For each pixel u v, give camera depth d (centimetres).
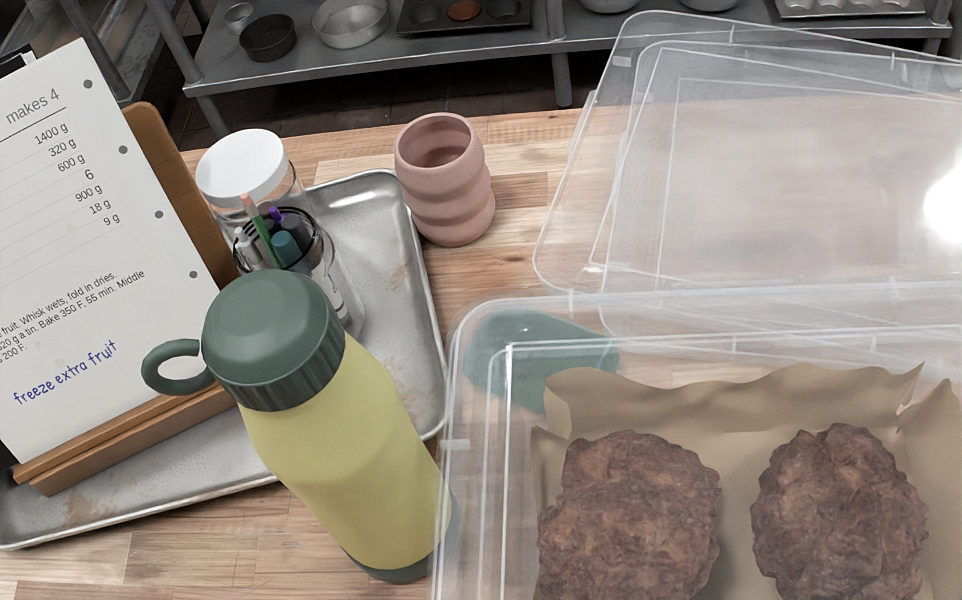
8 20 220.2
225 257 68.4
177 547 64.6
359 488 46.8
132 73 209.9
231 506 66.0
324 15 206.1
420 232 76.3
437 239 75.5
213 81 200.7
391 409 46.1
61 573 64.3
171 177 63.0
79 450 65.9
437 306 73.9
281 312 37.9
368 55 197.7
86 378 64.2
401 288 74.9
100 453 66.6
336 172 84.1
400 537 54.1
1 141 52.3
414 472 51.3
